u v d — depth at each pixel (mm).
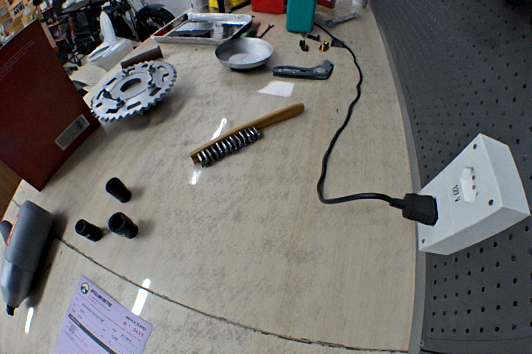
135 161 368
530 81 107
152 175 353
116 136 402
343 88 487
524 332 69
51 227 290
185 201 330
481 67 184
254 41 541
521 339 68
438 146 279
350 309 251
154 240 295
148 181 347
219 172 358
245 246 296
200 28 673
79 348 193
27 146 271
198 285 265
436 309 194
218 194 337
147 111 439
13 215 291
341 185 349
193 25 694
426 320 203
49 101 284
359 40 647
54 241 277
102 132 409
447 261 206
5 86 185
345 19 735
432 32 307
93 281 253
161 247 290
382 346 222
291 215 322
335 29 686
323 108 445
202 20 717
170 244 293
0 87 176
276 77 501
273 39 617
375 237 303
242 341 230
